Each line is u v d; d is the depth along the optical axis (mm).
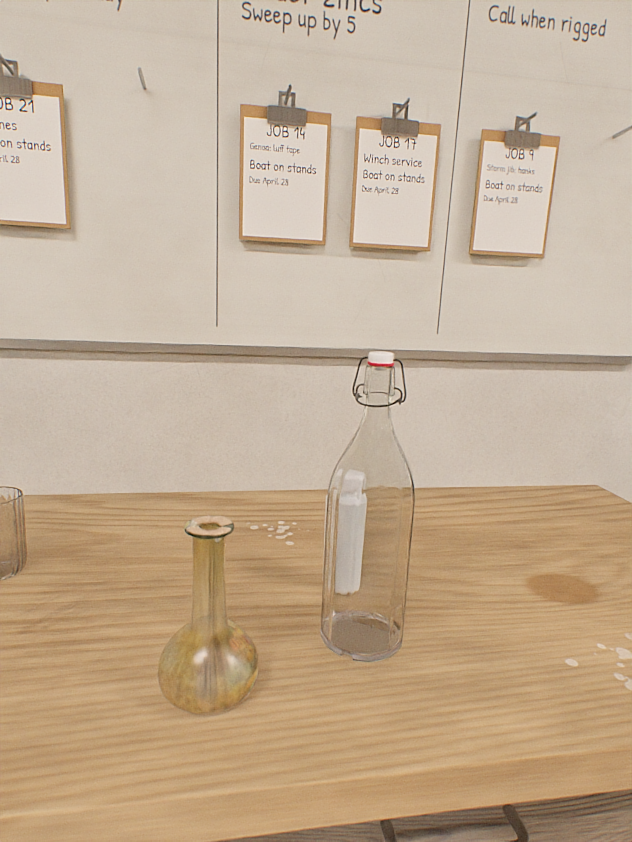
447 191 932
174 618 611
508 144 905
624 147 966
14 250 842
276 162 858
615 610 669
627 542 862
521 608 663
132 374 931
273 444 1001
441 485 1078
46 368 905
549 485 1119
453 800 444
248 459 999
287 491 1011
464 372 1032
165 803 399
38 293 861
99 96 815
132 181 848
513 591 701
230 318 919
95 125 822
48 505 901
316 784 418
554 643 598
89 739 446
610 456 1128
